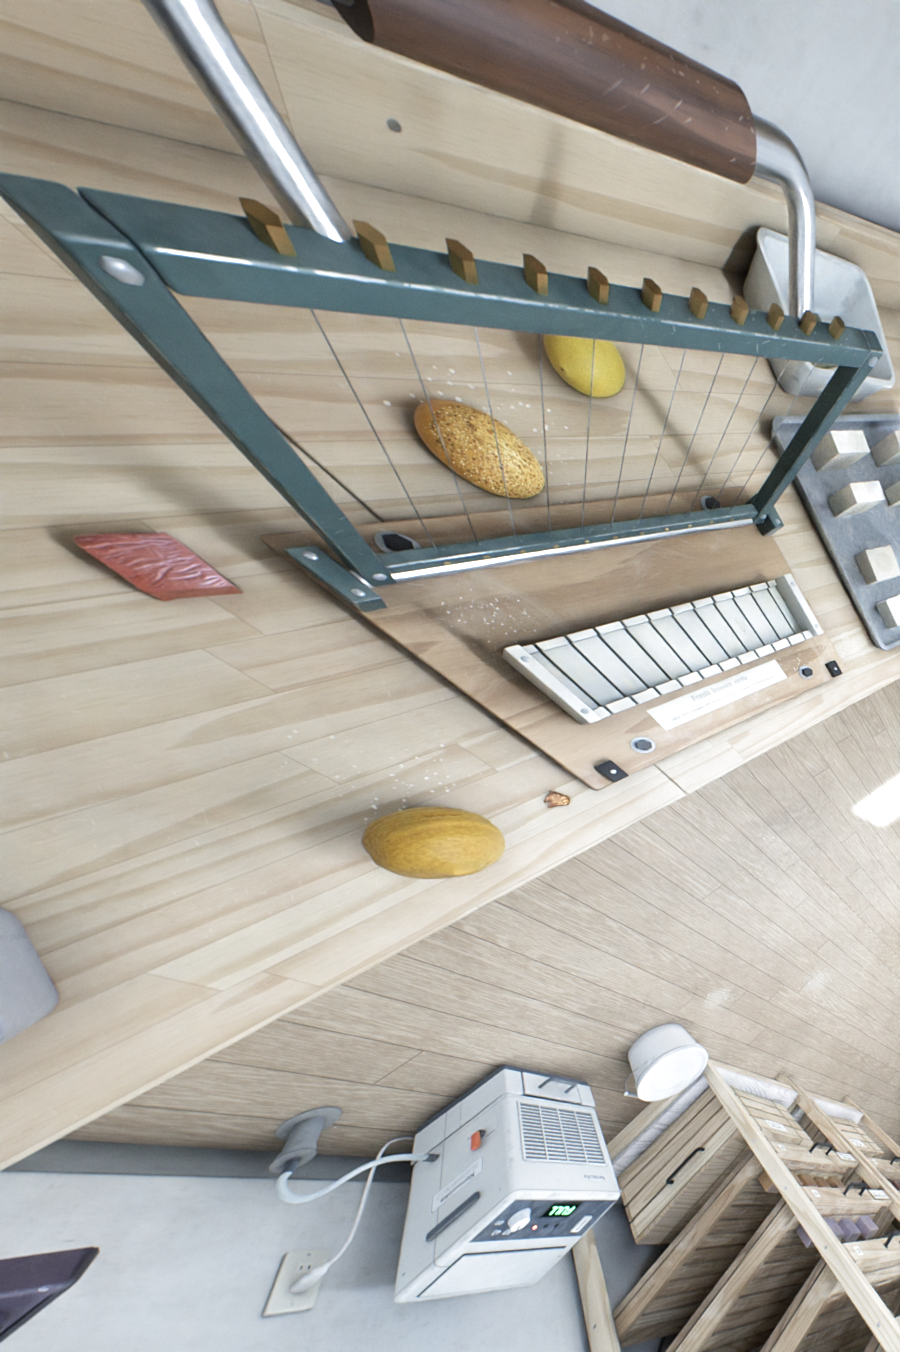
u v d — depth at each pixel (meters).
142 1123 0.743
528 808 0.413
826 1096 2.188
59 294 0.224
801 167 0.203
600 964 1.244
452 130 0.270
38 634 0.237
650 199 0.348
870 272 0.510
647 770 0.485
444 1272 0.735
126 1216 0.663
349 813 0.332
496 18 0.129
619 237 0.369
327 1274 0.749
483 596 0.347
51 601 0.238
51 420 0.229
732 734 0.552
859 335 0.283
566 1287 0.985
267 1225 0.757
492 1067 1.103
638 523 0.380
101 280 0.120
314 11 0.216
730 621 0.476
